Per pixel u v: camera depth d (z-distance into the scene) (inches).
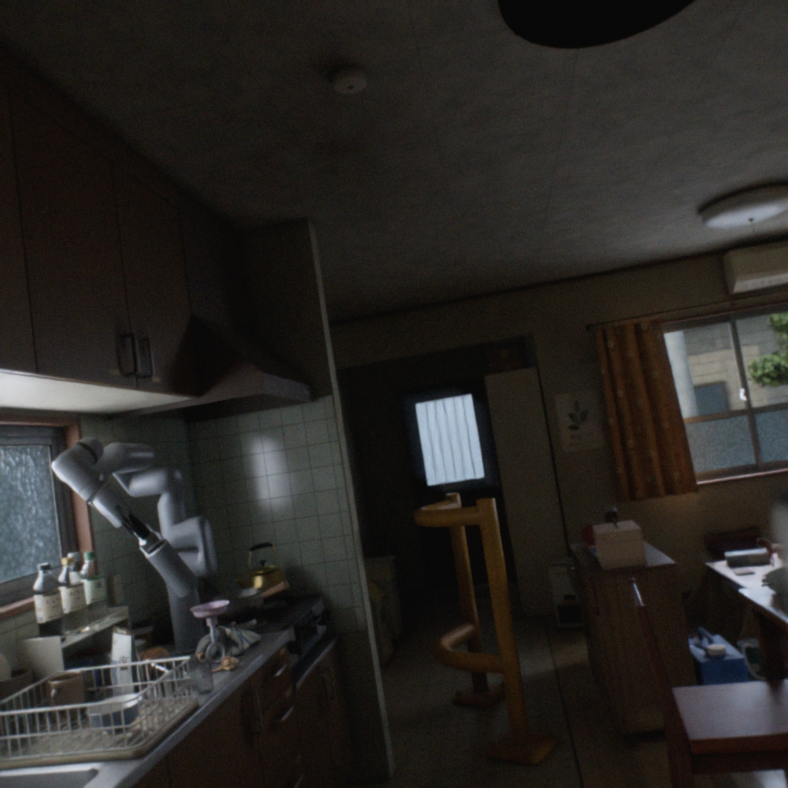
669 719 75.08
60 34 62.61
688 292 195.79
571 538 196.76
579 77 85.68
